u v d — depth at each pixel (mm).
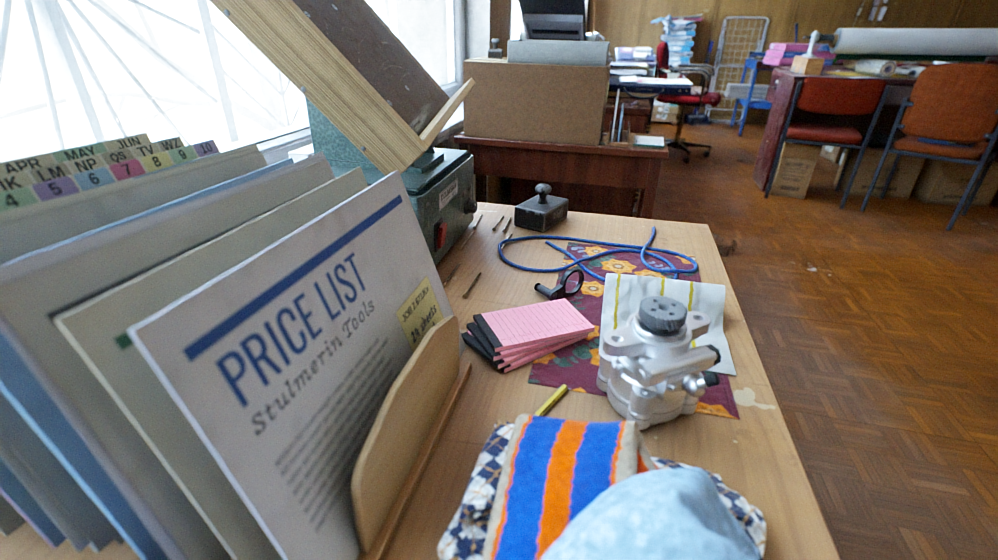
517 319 599
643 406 453
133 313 269
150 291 279
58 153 454
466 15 2344
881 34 3277
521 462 358
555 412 493
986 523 1240
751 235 2886
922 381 1723
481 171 1869
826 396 1637
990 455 1436
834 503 1271
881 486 1324
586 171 1779
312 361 333
